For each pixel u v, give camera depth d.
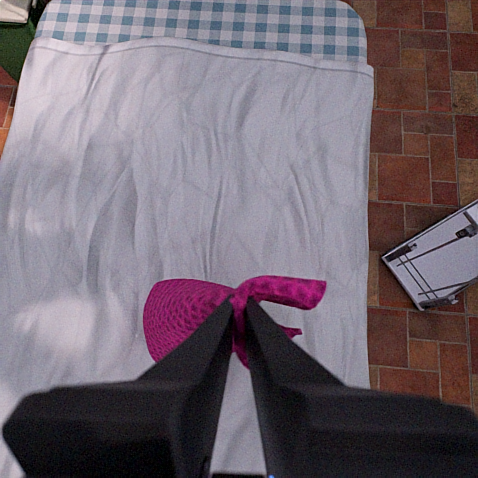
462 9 1.462
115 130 0.323
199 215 0.301
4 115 1.403
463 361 1.139
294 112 0.322
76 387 0.052
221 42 0.345
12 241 0.298
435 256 1.183
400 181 1.291
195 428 0.069
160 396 0.050
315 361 0.079
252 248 0.293
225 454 0.257
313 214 0.298
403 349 1.153
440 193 1.276
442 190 1.278
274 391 0.073
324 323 0.273
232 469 0.255
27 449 0.052
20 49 0.978
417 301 1.149
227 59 0.337
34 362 0.276
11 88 1.432
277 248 0.292
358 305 0.275
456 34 1.434
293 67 0.333
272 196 0.304
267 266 0.289
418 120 1.347
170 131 0.321
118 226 0.301
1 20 0.873
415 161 1.308
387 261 1.181
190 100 0.328
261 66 0.334
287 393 0.061
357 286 0.278
